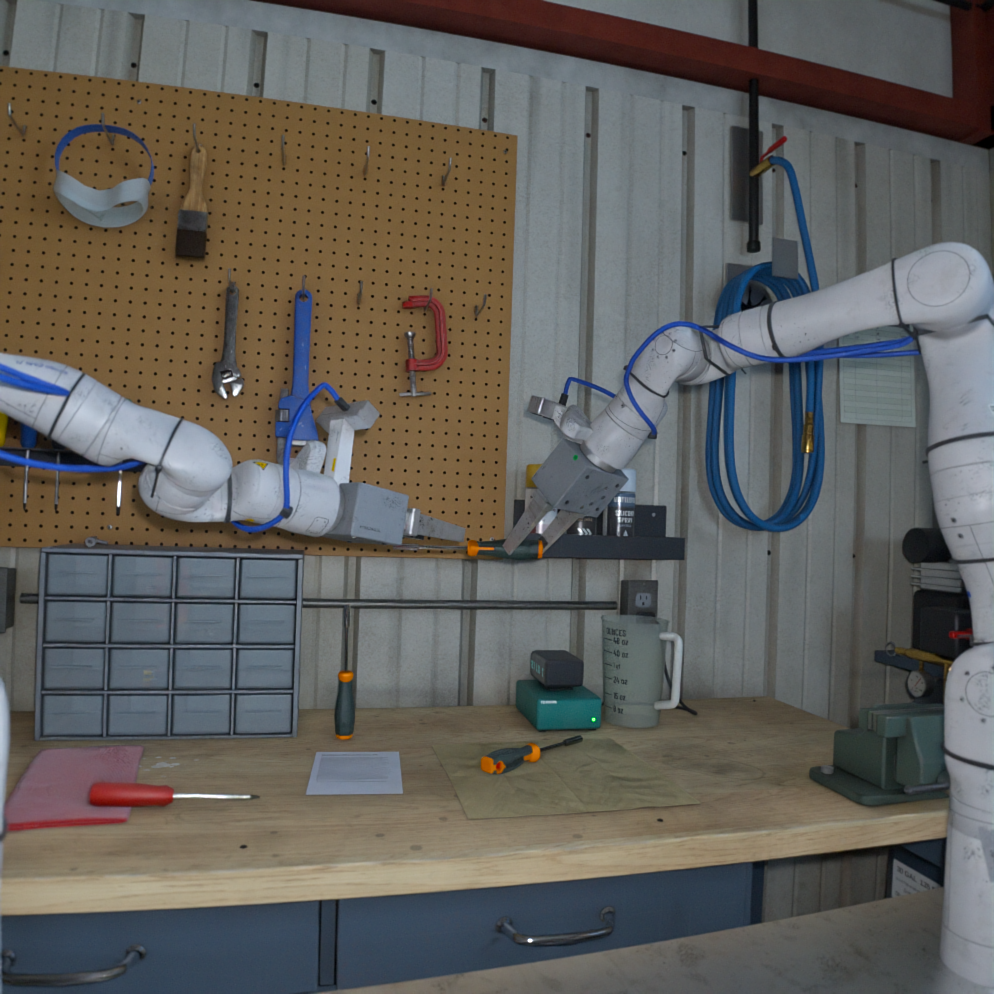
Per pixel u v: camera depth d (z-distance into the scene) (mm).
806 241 1494
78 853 750
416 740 1213
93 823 820
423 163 1437
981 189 1805
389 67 1450
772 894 1614
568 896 857
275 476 809
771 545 1652
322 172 1390
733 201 1619
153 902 717
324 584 1398
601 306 1546
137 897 714
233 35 1379
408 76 1459
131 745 1095
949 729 723
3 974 681
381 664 1420
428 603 1425
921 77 1787
